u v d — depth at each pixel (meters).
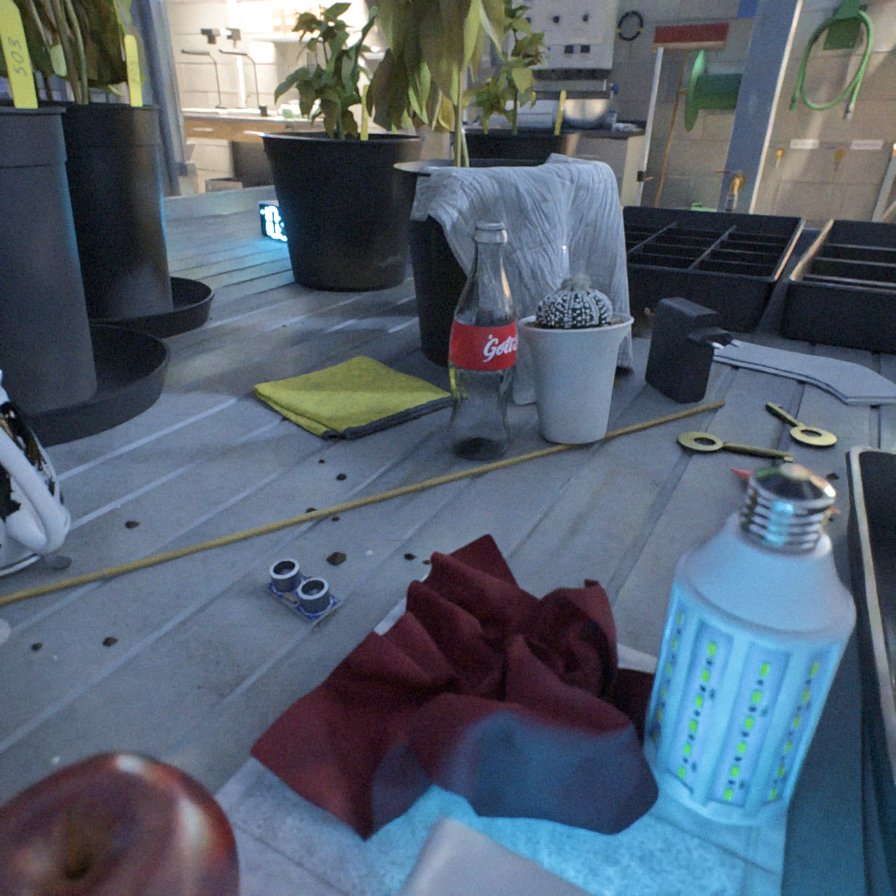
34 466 0.401
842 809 0.281
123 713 0.317
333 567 0.416
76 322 0.596
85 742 0.303
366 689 0.320
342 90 1.000
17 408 0.402
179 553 0.422
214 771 0.291
